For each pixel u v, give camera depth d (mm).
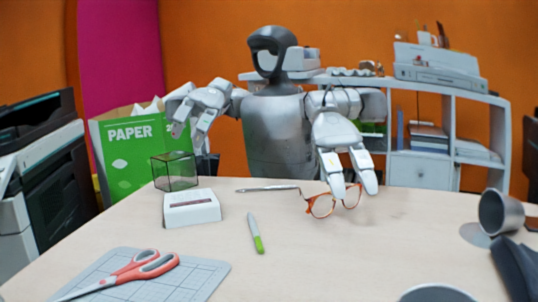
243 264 559
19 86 1690
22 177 1015
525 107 1827
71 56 1876
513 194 2165
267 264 553
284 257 567
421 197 738
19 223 980
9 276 1051
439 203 705
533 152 1491
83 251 635
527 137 1606
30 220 1063
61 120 1306
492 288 435
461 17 1751
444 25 1858
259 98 1006
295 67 1731
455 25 1814
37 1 1524
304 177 1045
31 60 1697
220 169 2931
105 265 579
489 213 593
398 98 2247
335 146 630
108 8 1980
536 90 1708
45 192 1174
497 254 477
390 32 2056
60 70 1900
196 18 2450
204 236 651
